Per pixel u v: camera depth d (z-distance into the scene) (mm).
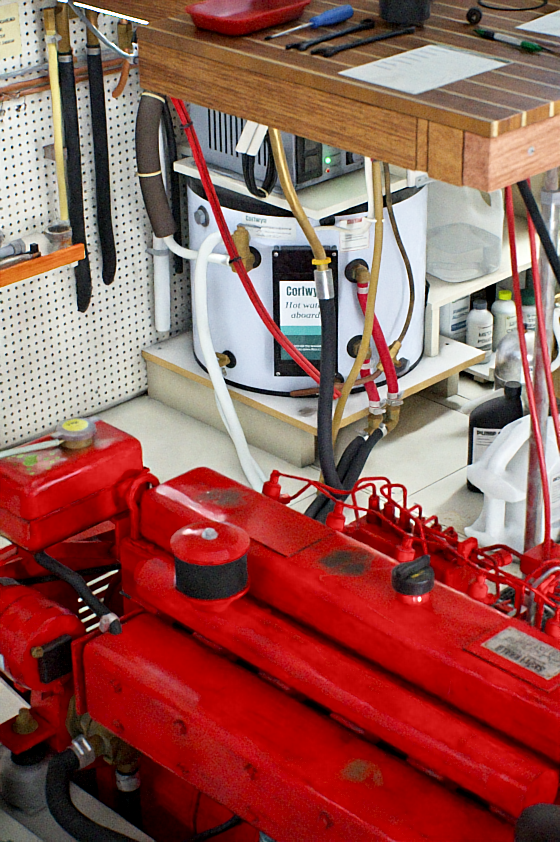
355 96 2420
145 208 3860
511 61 2506
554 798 2255
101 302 3857
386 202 3588
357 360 3527
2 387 3738
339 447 3815
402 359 3738
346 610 2468
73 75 3553
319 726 2427
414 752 2301
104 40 3149
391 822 2251
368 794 2300
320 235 3599
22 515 2662
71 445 2737
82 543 2851
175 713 2489
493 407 3550
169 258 3956
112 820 2787
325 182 3631
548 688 2270
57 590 2918
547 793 2221
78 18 3575
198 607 2530
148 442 3847
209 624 2539
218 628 2527
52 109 3500
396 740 2318
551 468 3347
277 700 2481
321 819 2304
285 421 3702
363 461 3637
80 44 3599
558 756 2250
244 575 2514
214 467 3745
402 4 2644
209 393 3876
